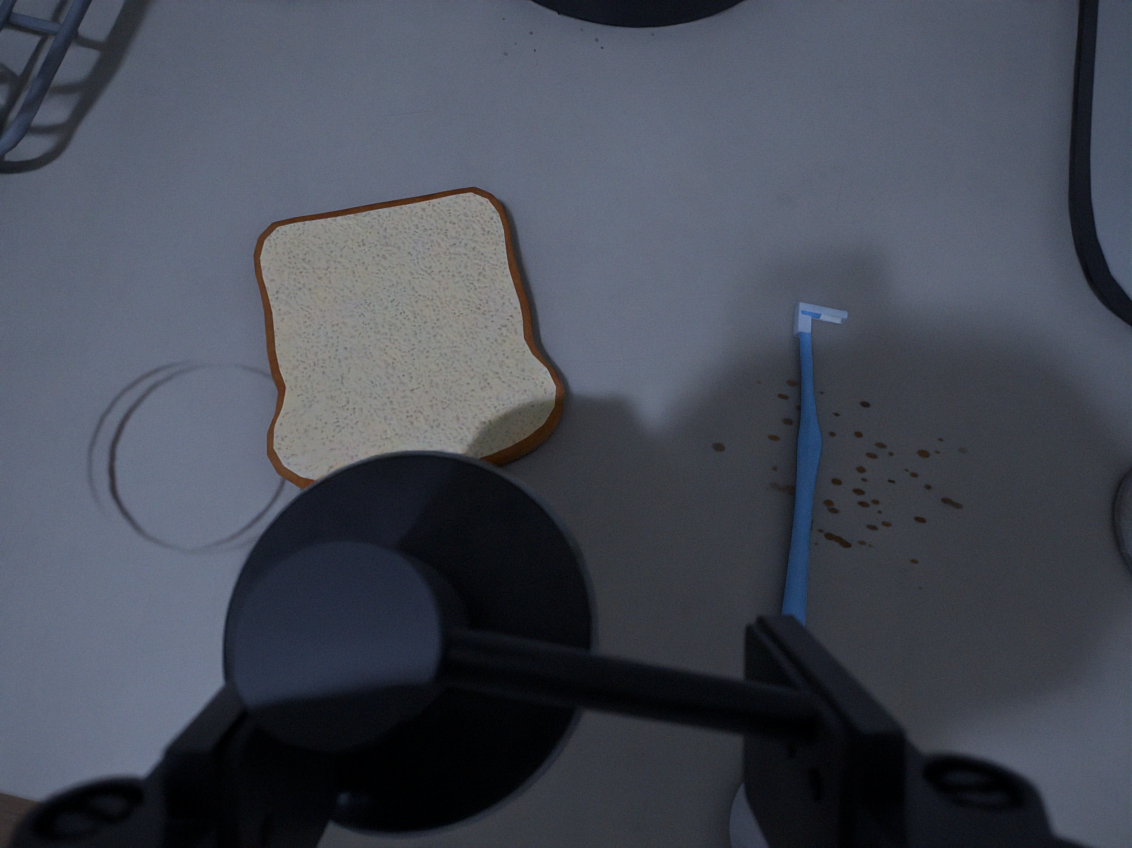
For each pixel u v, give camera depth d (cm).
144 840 6.9
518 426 27.9
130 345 29.2
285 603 8.1
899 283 31.8
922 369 30.9
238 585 13.6
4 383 28.5
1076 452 30.4
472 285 29.2
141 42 32.6
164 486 27.9
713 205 32.3
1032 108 34.5
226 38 32.9
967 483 29.8
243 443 28.5
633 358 30.3
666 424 29.7
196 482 28.0
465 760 13.1
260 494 28.0
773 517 29.0
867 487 29.5
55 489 27.6
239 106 32.1
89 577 26.9
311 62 32.9
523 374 28.4
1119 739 27.6
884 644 28.0
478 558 14.0
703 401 30.0
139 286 29.8
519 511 14.2
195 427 28.5
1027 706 27.7
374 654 8.1
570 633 13.7
